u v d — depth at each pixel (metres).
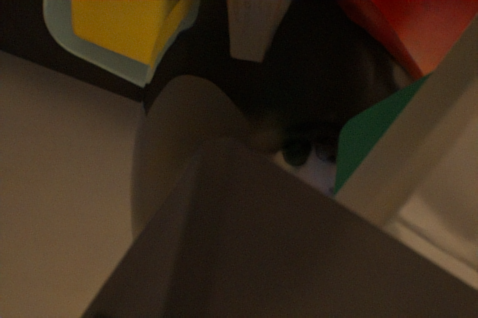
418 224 0.068
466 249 0.068
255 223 0.050
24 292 0.387
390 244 0.060
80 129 0.473
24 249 0.406
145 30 0.382
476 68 0.065
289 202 0.056
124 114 0.485
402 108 0.086
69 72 0.470
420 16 0.243
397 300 0.053
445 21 0.242
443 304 0.056
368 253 0.056
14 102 0.487
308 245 0.052
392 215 0.068
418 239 0.067
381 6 0.246
